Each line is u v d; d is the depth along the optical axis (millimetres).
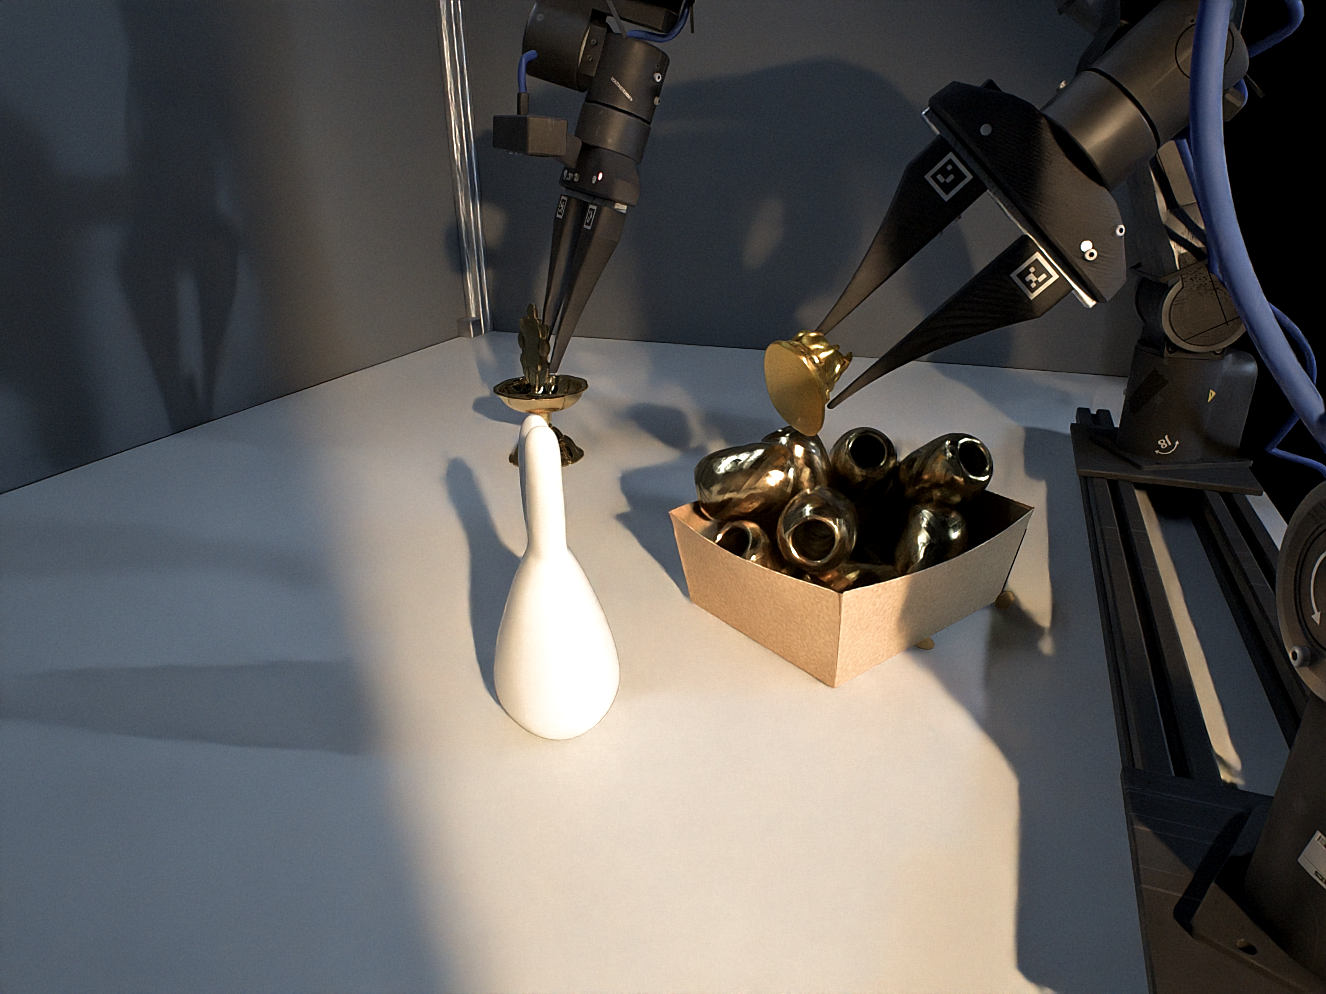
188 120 846
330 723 425
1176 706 379
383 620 519
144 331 834
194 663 477
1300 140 1832
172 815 365
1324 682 220
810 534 501
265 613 529
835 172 1083
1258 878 261
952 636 493
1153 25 398
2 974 292
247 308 947
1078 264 437
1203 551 591
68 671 470
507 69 1194
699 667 468
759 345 1208
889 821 358
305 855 344
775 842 348
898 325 1125
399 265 1176
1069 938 302
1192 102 177
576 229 715
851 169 1074
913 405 937
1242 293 190
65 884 329
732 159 1125
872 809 365
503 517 664
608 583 560
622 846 347
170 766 395
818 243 1124
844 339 1159
